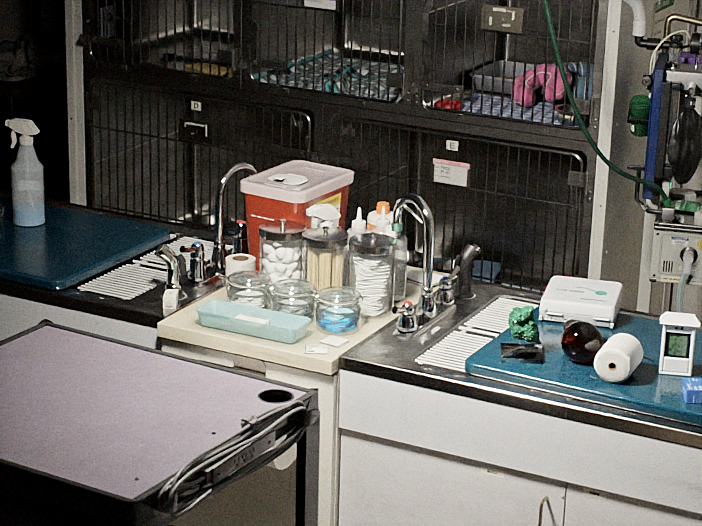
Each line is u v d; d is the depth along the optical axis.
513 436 3.654
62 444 3.002
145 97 6.523
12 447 2.985
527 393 3.634
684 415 3.499
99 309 4.077
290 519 3.967
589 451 3.580
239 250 4.375
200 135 5.983
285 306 3.949
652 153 5.192
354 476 3.888
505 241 6.362
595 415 3.547
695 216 5.188
